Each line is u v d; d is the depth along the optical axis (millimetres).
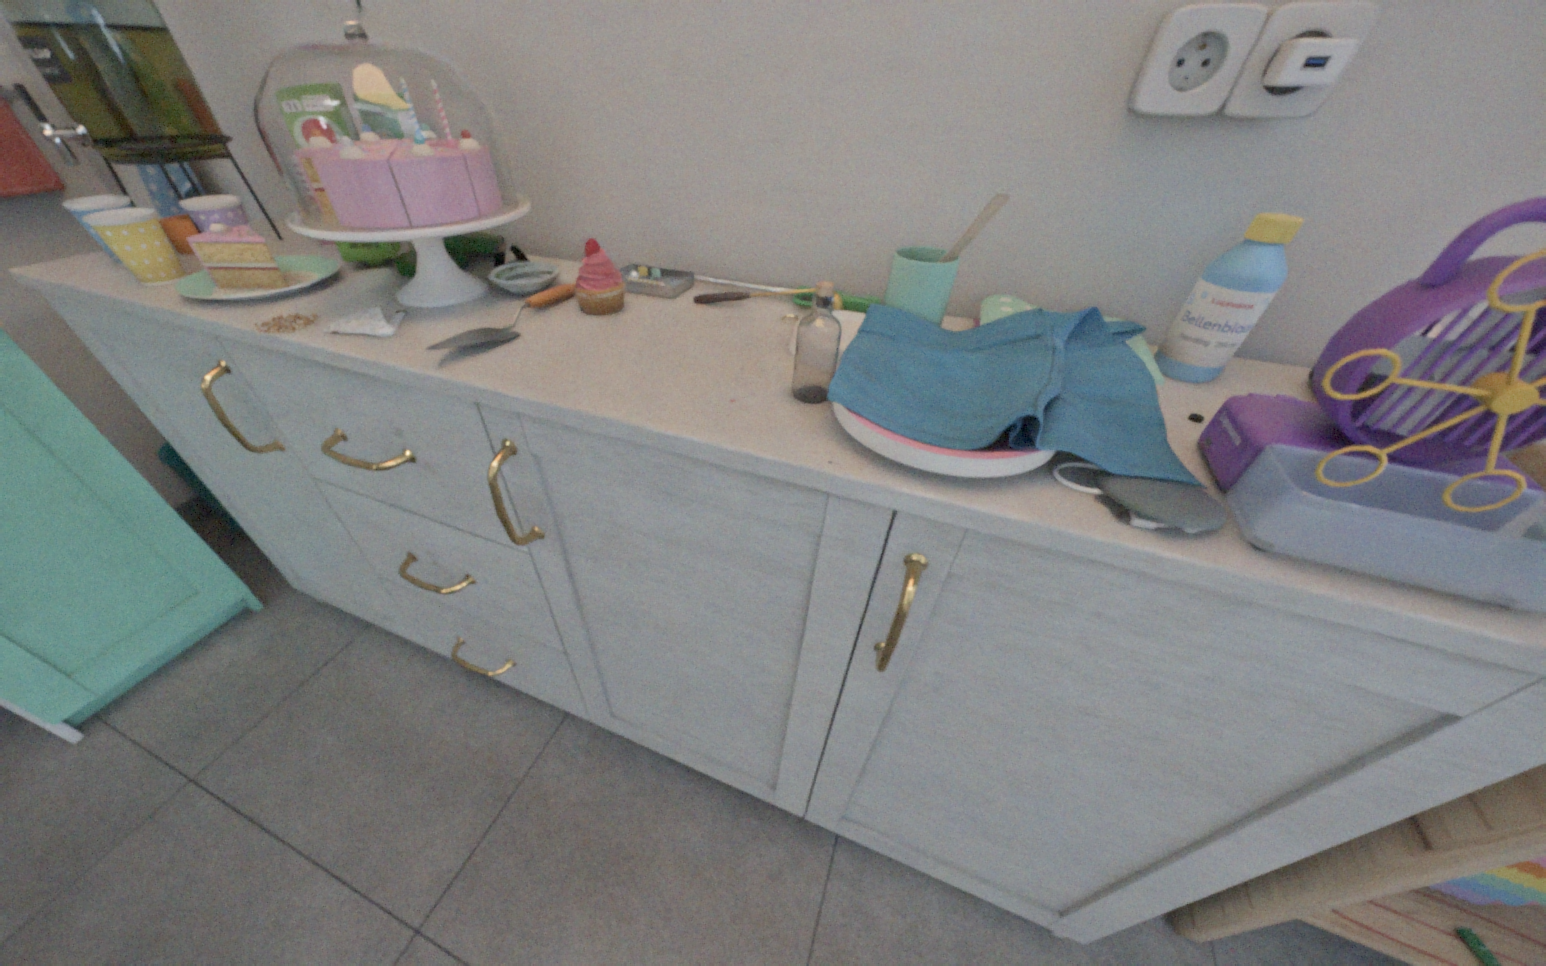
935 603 467
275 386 683
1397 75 425
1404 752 367
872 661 543
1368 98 438
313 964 790
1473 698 326
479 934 819
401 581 943
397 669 1175
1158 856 569
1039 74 505
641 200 735
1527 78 403
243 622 1269
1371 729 375
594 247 613
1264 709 400
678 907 847
